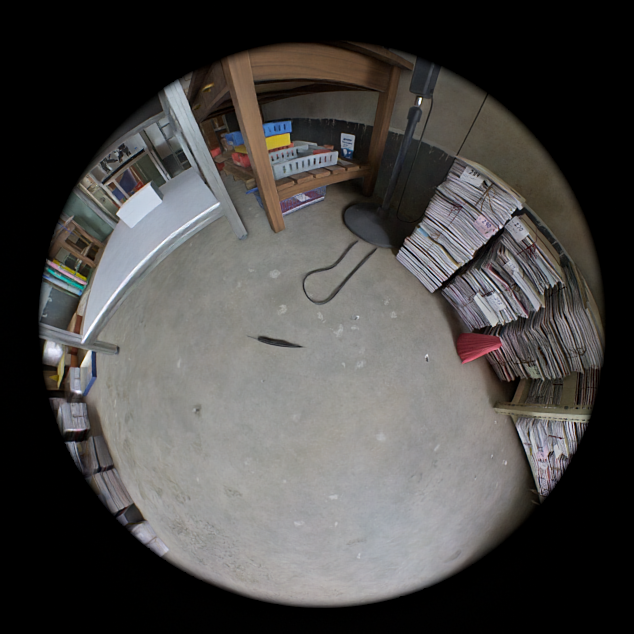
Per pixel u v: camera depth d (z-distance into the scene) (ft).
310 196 2.472
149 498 0.761
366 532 0.872
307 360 1.582
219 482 1.084
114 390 1.315
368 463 1.215
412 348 1.605
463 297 1.521
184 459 1.135
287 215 2.369
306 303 1.789
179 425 1.284
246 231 2.261
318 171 1.735
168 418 1.297
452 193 0.888
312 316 1.737
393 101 0.844
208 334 1.674
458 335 1.642
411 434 1.296
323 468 1.209
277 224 2.063
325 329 1.687
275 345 1.629
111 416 1.142
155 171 3.523
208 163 0.965
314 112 1.786
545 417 0.578
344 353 1.602
